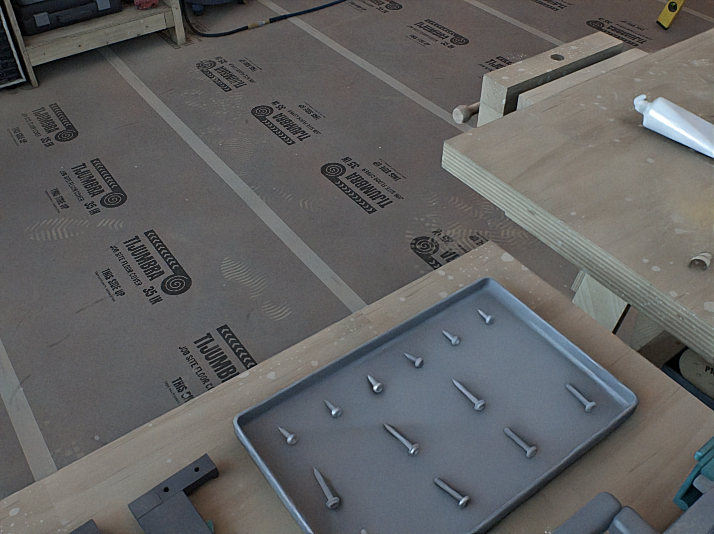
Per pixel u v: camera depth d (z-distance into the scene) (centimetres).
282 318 174.1
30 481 139.6
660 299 61.7
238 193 212.8
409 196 212.1
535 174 74.2
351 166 223.8
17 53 263.7
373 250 193.4
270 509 45.6
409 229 200.3
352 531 44.0
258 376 53.8
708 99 87.0
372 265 188.9
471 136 79.7
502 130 80.7
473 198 211.5
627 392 50.9
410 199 210.9
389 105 253.1
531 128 81.1
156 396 156.0
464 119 97.5
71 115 247.8
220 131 239.4
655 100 78.9
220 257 191.0
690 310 59.3
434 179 218.7
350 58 281.3
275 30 301.5
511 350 55.4
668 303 61.1
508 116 83.1
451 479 46.8
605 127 81.5
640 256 64.4
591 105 85.3
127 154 228.8
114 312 175.3
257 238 197.0
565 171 74.6
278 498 46.2
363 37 296.4
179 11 282.0
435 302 59.9
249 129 240.4
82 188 214.7
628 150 77.9
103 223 201.8
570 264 189.5
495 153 77.1
